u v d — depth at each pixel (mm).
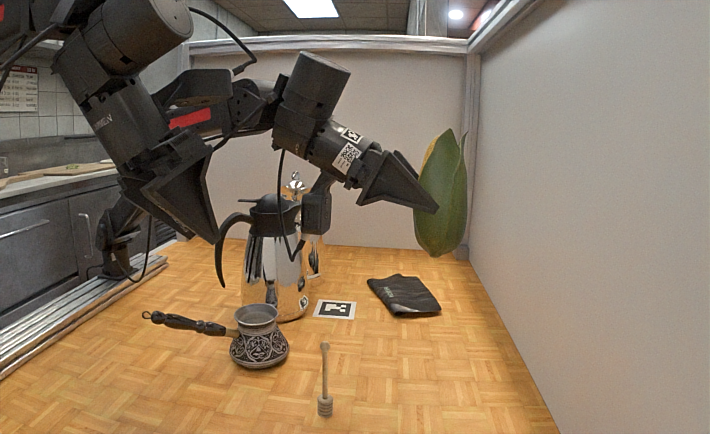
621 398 300
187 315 694
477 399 488
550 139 526
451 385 522
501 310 727
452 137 418
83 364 501
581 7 402
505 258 729
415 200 400
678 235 249
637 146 310
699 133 224
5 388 406
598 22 365
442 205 403
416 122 1074
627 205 327
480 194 973
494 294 787
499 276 761
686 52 229
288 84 412
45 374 458
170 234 2152
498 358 587
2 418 352
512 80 707
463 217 408
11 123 1684
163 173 262
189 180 295
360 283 893
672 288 252
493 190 846
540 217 560
